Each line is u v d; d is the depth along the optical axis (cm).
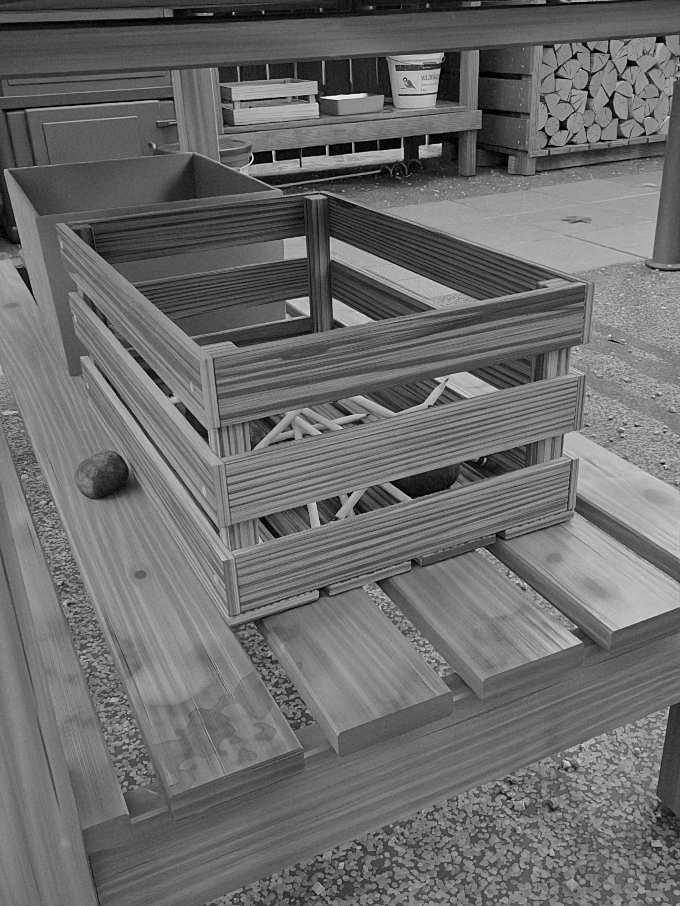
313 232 99.7
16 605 40.1
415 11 92.9
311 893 74.1
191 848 53.1
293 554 61.7
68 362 106.6
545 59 359.1
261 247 110.1
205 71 164.3
